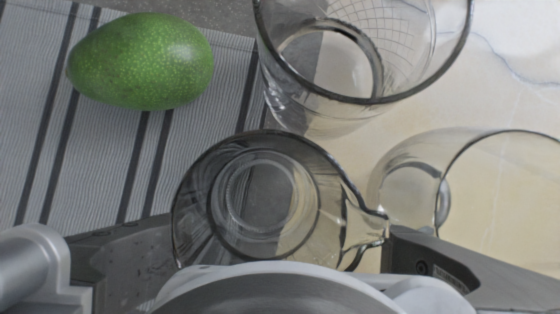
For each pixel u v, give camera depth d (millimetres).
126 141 291
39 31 297
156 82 234
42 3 299
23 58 295
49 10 299
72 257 94
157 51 229
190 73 242
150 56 228
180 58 236
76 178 288
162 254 132
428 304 55
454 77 304
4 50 296
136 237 121
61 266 76
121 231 121
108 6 304
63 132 291
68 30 298
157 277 131
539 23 309
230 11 306
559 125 302
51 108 292
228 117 295
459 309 55
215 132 293
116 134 292
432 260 122
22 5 299
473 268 104
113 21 240
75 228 285
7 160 288
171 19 244
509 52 307
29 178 287
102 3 304
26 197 286
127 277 117
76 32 298
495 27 308
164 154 291
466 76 304
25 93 293
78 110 293
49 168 288
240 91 297
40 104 292
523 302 83
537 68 306
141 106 250
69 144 290
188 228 151
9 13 298
